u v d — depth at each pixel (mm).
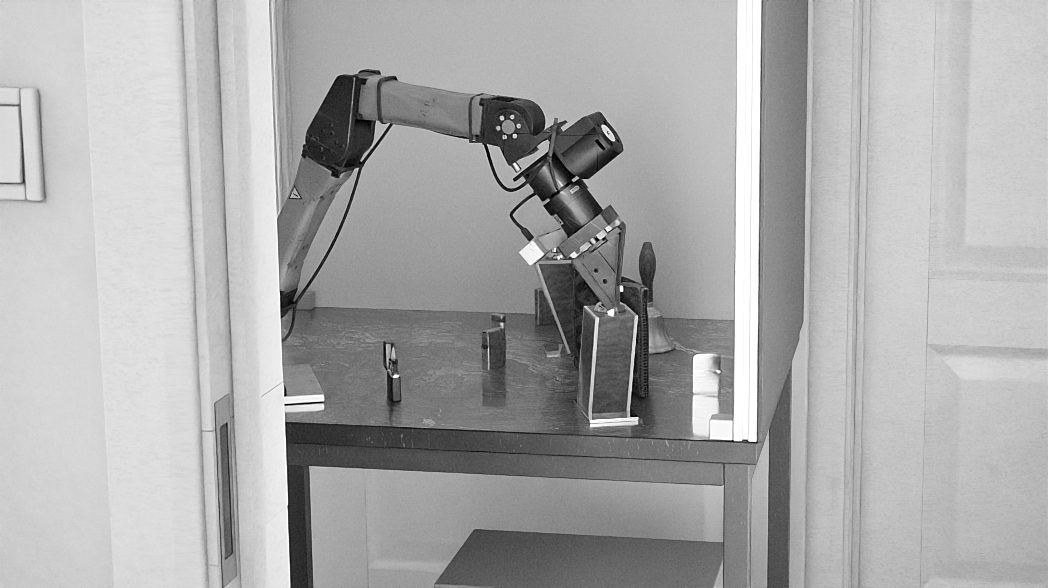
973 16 3414
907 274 3522
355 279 3384
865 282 3542
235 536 1548
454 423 2683
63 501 1535
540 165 2622
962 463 3567
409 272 3362
